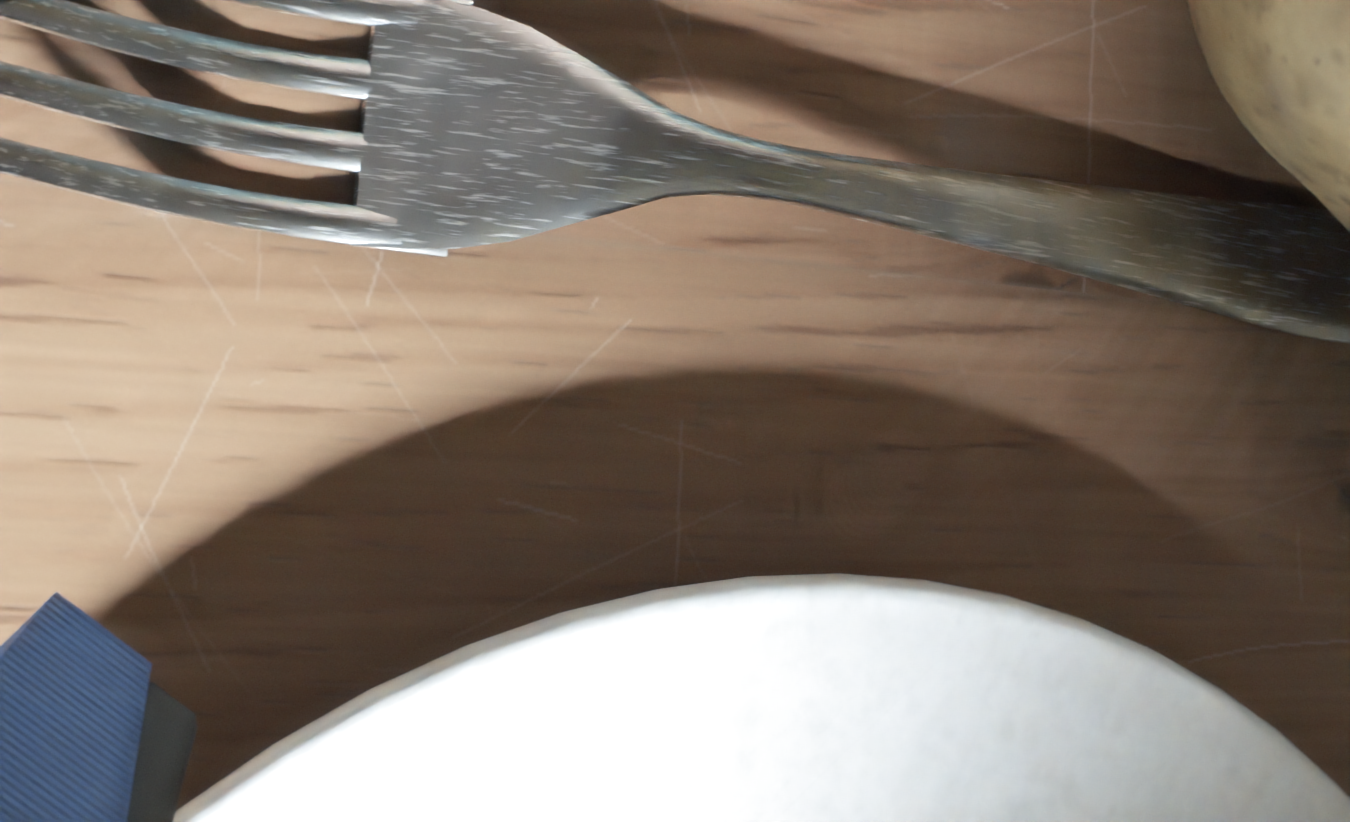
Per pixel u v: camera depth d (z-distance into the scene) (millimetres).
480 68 323
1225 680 388
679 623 319
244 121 314
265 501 318
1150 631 381
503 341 332
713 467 347
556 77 324
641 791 320
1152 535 381
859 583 332
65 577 306
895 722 336
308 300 320
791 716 329
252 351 317
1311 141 352
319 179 320
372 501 324
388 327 325
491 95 323
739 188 333
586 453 338
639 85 340
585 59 326
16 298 303
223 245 315
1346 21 342
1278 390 392
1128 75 377
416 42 321
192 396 313
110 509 309
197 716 314
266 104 317
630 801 319
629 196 327
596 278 338
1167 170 381
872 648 333
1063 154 372
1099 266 366
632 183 327
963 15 364
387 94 320
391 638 326
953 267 364
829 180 340
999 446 368
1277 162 391
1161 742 356
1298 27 344
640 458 342
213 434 315
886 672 335
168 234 311
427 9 321
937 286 363
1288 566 393
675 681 320
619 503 340
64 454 306
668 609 319
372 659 325
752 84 348
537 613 335
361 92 320
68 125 305
